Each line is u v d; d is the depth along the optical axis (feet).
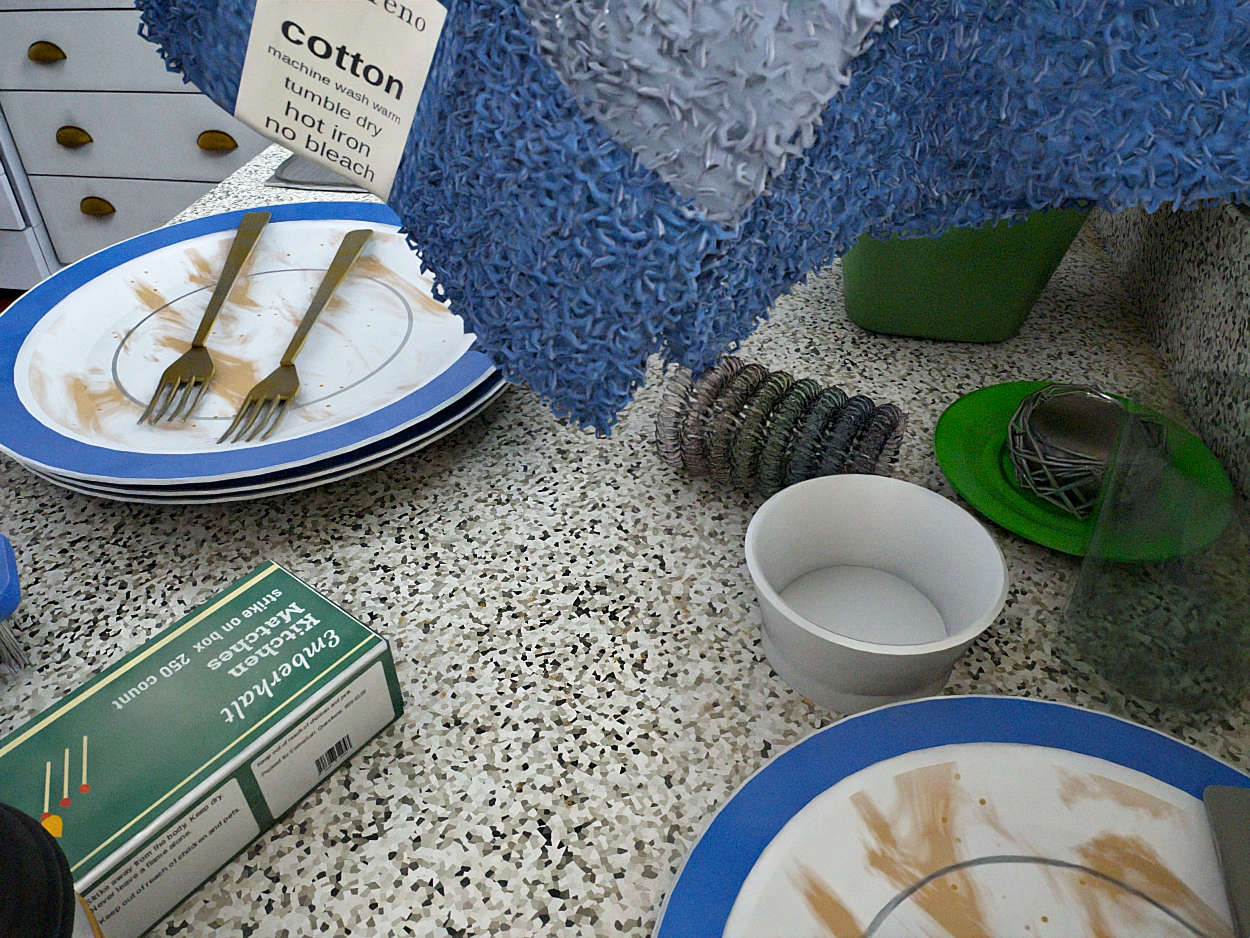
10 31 6.725
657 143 0.450
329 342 1.459
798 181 0.615
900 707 0.896
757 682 1.034
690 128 0.435
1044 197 0.584
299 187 2.153
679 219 0.469
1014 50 0.551
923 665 0.920
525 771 0.948
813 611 1.085
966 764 0.862
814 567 1.136
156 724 0.852
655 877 0.858
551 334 0.572
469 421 1.426
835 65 0.380
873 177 0.641
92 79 6.854
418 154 0.626
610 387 0.583
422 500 1.282
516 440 1.387
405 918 0.828
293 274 1.645
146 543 1.218
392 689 0.965
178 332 1.492
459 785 0.936
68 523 1.250
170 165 7.189
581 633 1.093
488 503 1.276
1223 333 1.328
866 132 0.623
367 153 0.643
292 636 0.936
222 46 0.608
